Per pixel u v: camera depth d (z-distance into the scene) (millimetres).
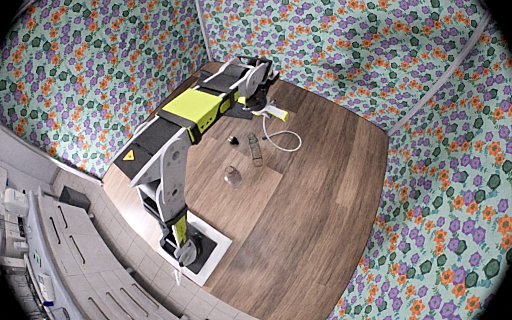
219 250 467
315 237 487
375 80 504
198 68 873
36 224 351
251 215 528
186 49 706
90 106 406
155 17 438
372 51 415
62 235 561
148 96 666
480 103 116
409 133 474
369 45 404
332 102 743
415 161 388
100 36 295
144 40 472
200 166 608
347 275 415
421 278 160
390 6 235
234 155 625
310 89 759
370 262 372
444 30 154
